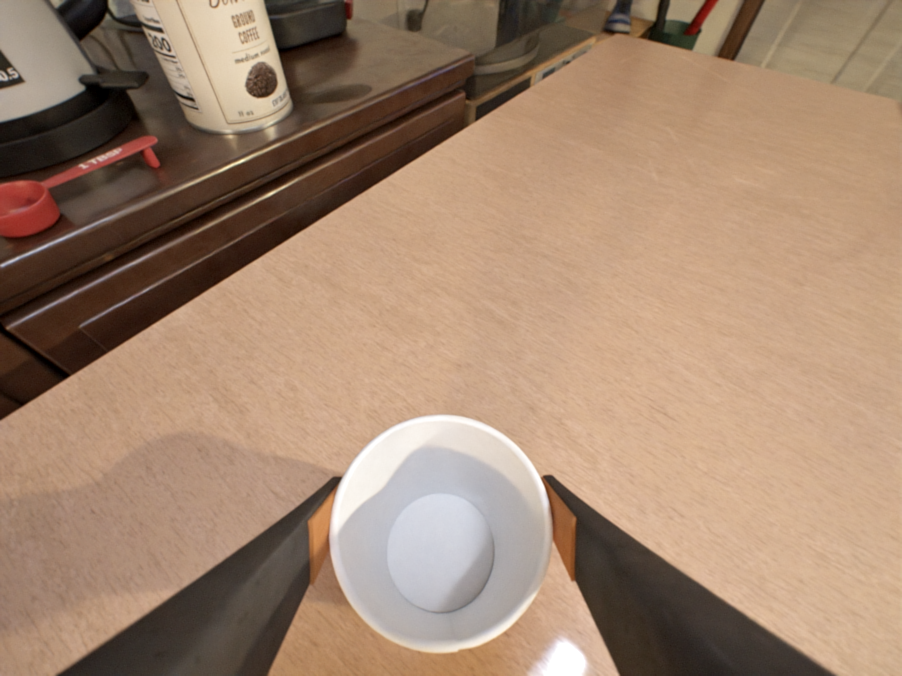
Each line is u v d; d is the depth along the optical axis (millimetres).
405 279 261
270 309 243
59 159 316
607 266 274
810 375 225
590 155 363
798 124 412
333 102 397
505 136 380
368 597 111
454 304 249
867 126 414
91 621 149
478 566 158
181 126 360
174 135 350
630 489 184
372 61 464
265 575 76
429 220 299
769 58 1740
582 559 95
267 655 76
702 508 179
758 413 209
